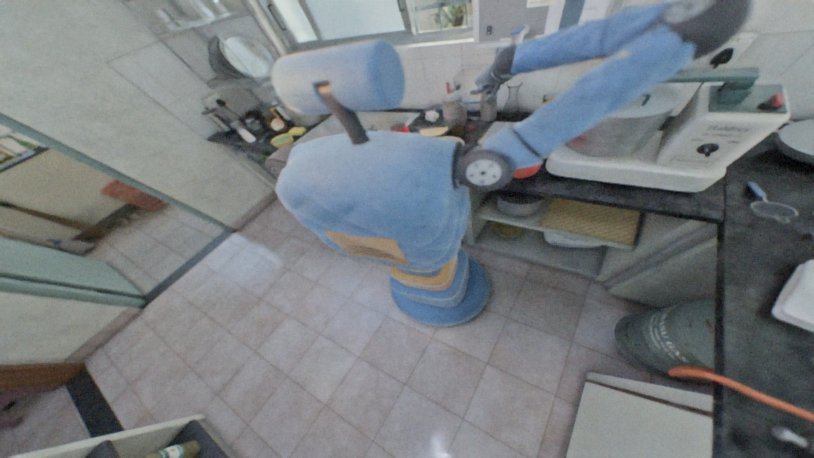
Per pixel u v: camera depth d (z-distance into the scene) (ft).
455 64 3.714
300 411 4.226
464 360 4.184
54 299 5.129
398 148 1.551
